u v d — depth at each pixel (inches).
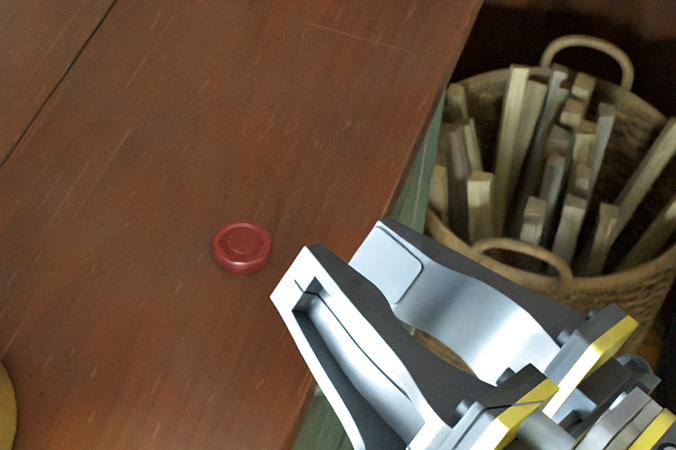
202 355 28.03
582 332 16.50
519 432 14.19
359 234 30.32
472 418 13.57
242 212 30.49
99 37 33.68
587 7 70.86
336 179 31.30
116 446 26.57
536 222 58.63
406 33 34.54
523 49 74.03
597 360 16.46
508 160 66.50
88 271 29.17
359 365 15.18
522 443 14.64
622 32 71.22
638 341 65.60
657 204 66.74
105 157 31.23
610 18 70.87
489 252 63.23
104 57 33.26
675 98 72.97
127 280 29.09
